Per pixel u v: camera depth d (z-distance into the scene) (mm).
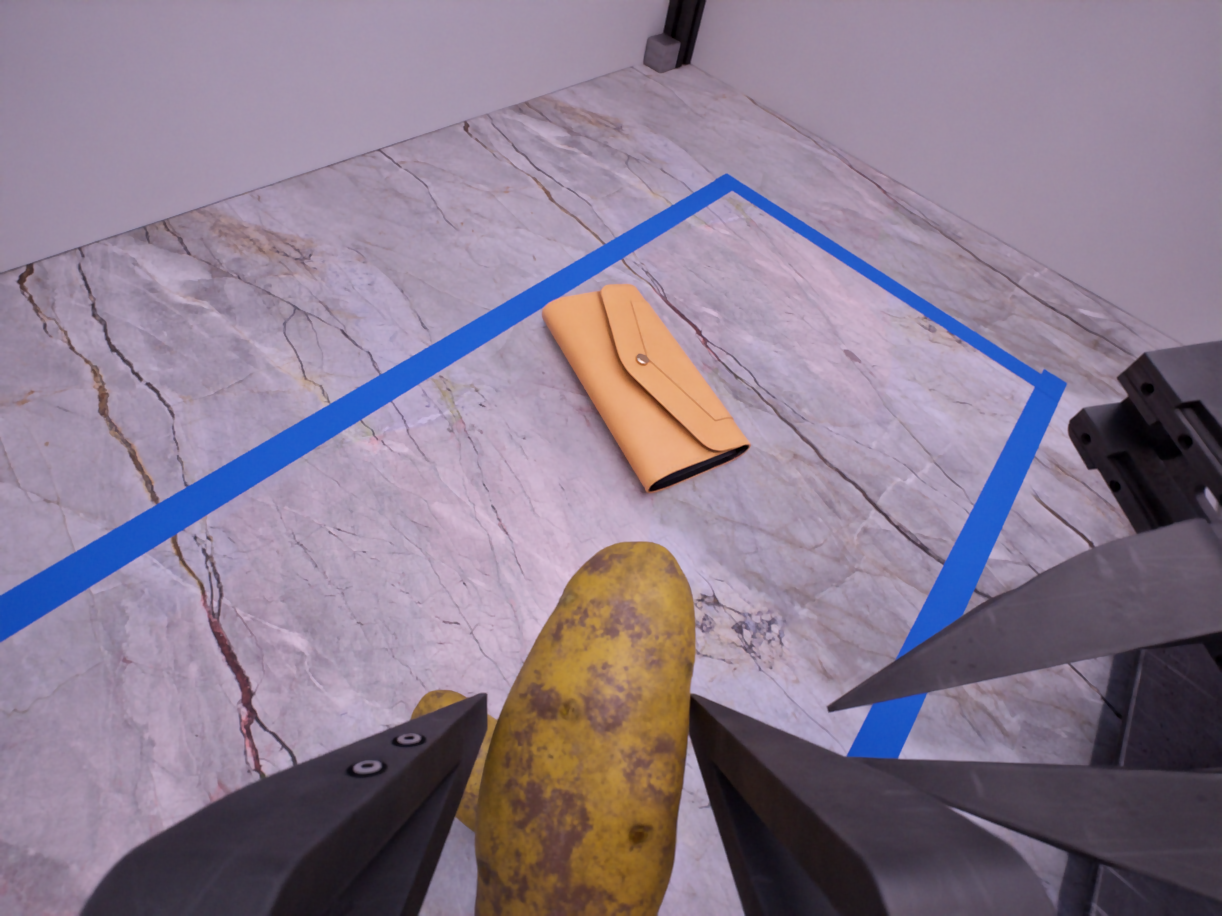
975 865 60
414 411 410
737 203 649
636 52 792
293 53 466
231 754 278
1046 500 473
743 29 767
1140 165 585
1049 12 563
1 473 334
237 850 59
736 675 345
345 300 459
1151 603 96
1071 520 466
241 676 298
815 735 333
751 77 798
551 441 417
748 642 358
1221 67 511
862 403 499
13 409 357
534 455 408
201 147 459
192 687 291
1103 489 493
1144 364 126
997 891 58
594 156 651
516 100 682
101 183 424
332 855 65
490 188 580
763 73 783
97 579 311
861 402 500
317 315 445
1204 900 287
